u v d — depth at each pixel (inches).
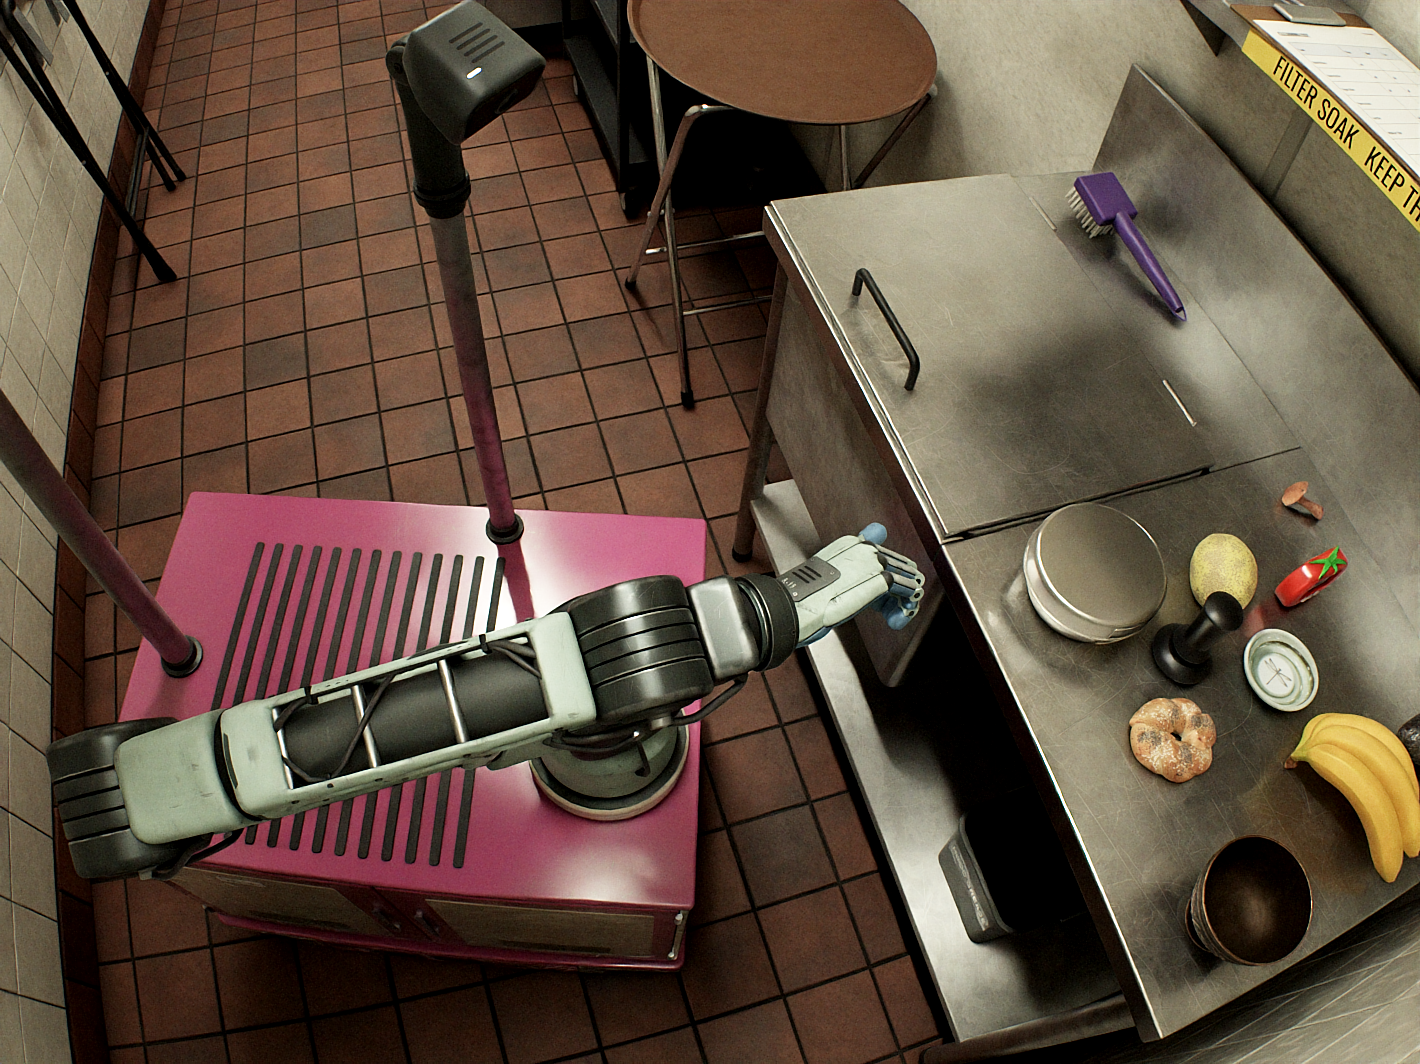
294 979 59.85
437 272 96.92
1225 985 30.11
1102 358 45.97
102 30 98.82
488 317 93.63
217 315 92.91
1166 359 46.92
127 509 79.77
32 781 57.87
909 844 58.58
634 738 37.24
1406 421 37.15
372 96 114.73
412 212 102.31
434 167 31.49
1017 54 61.21
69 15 79.58
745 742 71.25
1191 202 47.97
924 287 47.93
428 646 47.67
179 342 90.78
